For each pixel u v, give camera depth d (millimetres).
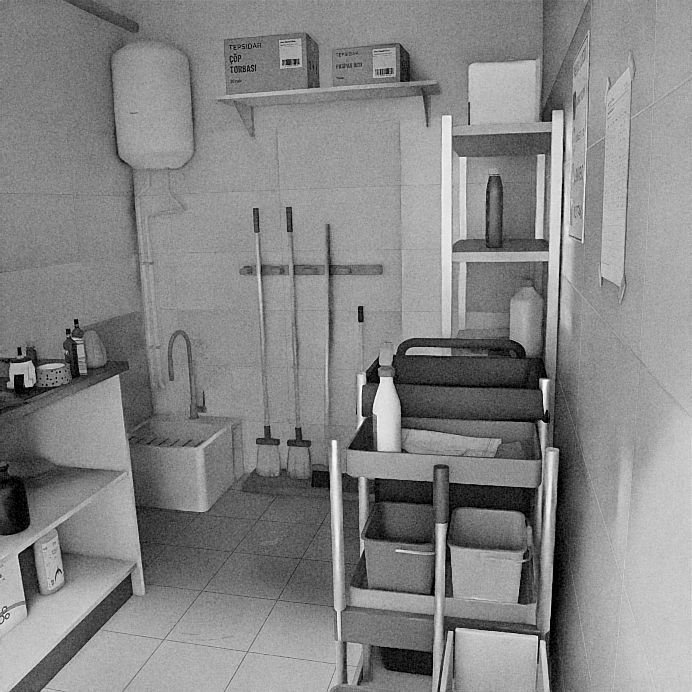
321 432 3430
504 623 1346
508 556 1354
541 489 1532
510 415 1512
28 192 2624
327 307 3208
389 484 1651
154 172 3352
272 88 2882
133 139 2949
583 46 1341
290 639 2157
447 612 1383
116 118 2995
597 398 1125
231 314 3412
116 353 3276
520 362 1797
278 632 2196
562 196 1851
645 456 744
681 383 603
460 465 1311
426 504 1579
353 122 3076
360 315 3169
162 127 2949
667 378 654
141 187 3385
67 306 2890
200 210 3337
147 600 2396
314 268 3195
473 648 1251
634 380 817
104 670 2015
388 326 3235
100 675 1992
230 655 2082
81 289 2986
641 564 745
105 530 2403
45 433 2377
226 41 2879
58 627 2010
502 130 1836
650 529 707
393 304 3208
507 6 2824
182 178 3324
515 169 2955
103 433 2318
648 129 754
